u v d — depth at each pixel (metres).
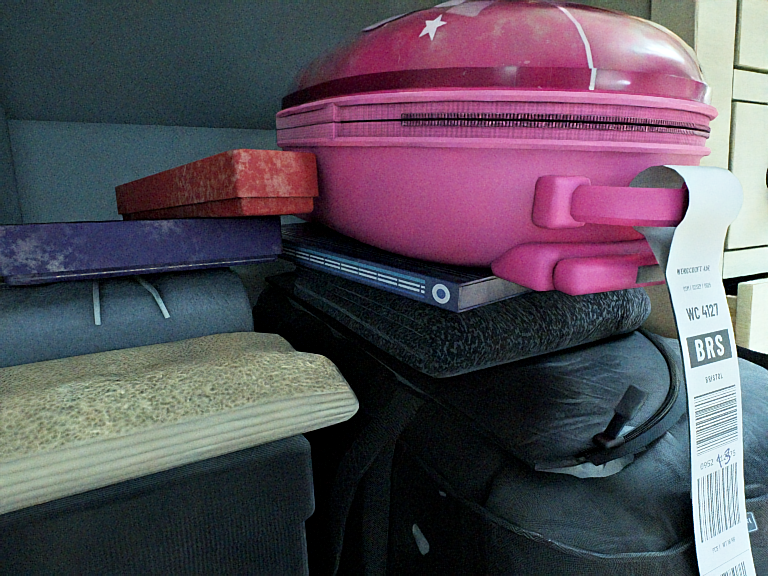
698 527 0.297
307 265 0.492
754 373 0.447
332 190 0.397
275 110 1.049
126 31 0.816
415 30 0.326
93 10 0.774
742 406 0.393
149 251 0.375
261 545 0.311
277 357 0.337
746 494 0.341
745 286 0.619
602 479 0.303
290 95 0.463
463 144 0.308
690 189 0.279
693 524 0.310
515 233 0.333
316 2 0.877
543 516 0.285
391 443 0.379
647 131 0.313
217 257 0.403
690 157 0.349
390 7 0.931
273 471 0.302
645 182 0.316
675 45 0.329
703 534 0.298
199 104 0.978
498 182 0.315
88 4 0.764
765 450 0.371
